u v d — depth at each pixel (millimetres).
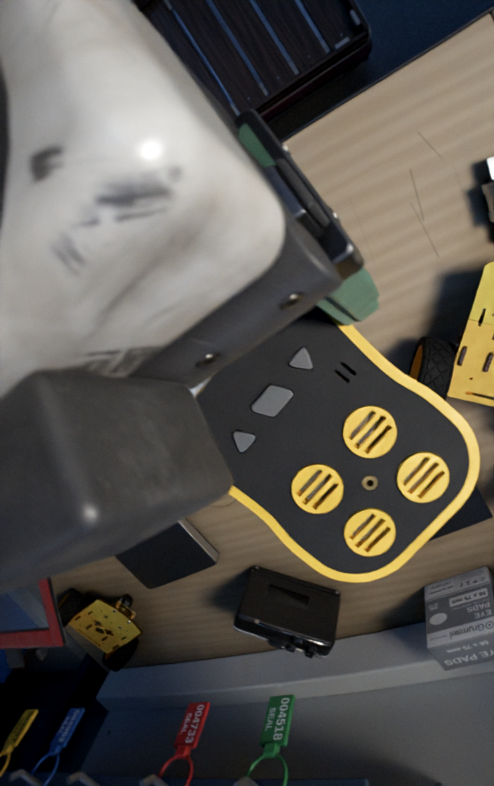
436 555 512
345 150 368
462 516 462
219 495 76
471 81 323
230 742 588
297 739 543
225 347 81
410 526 135
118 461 57
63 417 53
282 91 834
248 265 58
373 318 421
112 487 53
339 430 136
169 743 636
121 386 66
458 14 937
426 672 512
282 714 343
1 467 55
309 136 370
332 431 136
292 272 67
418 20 961
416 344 420
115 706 742
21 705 966
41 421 53
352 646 584
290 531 141
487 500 467
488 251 371
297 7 798
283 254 66
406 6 955
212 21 842
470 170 350
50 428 52
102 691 757
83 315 50
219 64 875
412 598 548
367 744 492
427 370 366
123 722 719
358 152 366
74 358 58
